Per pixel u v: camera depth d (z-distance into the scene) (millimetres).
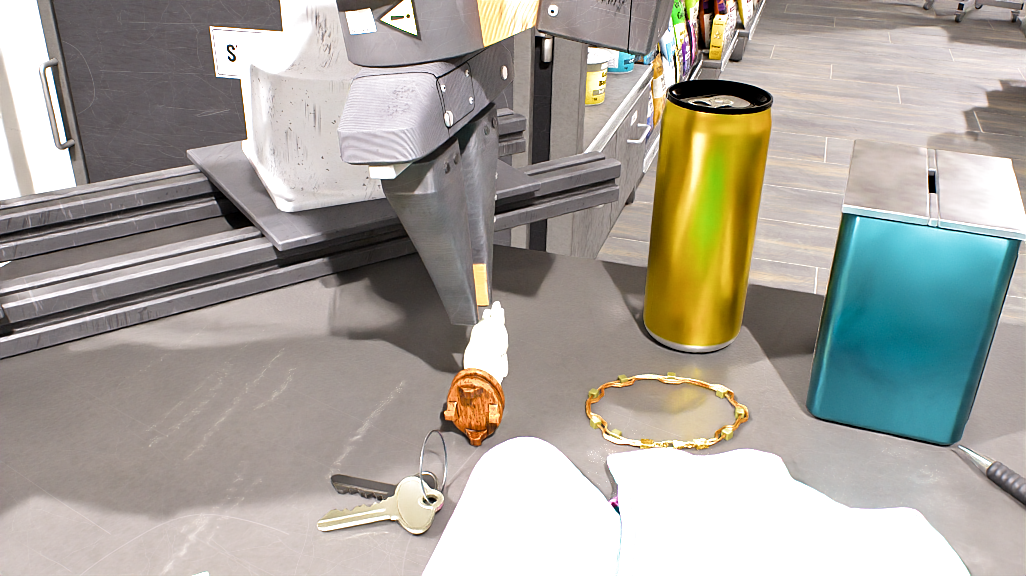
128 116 1781
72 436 421
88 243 594
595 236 2359
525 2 334
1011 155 3531
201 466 404
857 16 5747
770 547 347
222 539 365
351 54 354
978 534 374
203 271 516
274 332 504
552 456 392
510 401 451
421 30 335
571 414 443
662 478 388
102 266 503
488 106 407
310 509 381
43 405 441
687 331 481
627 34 321
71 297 481
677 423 438
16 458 406
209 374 467
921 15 5817
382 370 473
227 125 1737
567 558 349
